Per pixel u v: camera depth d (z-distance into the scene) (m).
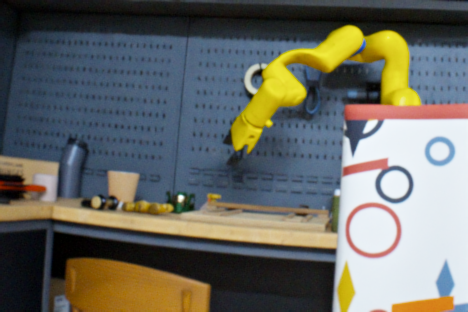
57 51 2.408
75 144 2.203
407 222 0.424
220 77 2.385
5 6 2.360
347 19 2.280
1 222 1.478
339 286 0.433
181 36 2.359
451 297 0.394
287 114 2.240
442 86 2.275
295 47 2.296
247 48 2.317
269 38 2.316
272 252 1.659
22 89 2.473
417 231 0.419
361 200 0.440
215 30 2.349
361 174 0.445
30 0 2.301
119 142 2.288
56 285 2.024
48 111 2.352
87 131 2.314
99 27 2.410
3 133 2.437
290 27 2.316
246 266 2.185
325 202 2.148
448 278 0.399
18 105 2.374
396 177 0.436
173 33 2.366
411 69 2.225
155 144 2.270
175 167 2.245
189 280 1.481
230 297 2.164
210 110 2.277
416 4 2.081
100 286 1.511
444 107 0.431
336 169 2.171
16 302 1.525
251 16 2.327
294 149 2.206
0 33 2.459
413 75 2.219
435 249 0.409
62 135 2.322
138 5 2.276
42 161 2.075
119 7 2.323
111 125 2.308
